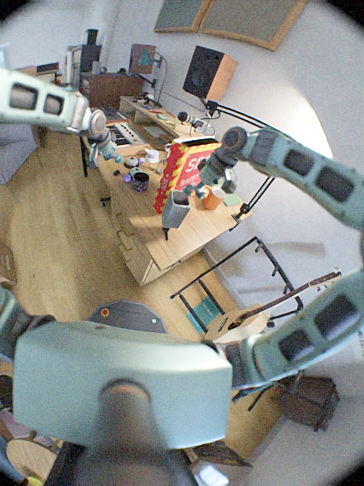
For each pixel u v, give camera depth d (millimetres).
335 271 492
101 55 999
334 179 117
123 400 92
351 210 97
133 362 159
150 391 139
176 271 1335
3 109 52
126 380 137
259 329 728
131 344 186
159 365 166
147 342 201
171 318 1129
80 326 195
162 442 52
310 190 145
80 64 1009
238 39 315
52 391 95
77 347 146
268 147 201
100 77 699
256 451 553
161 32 495
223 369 180
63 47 1210
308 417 494
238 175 859
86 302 968
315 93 294
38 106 95
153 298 1160
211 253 1401
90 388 118
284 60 279
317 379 736
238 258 1160
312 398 602
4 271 654
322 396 543
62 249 1067
